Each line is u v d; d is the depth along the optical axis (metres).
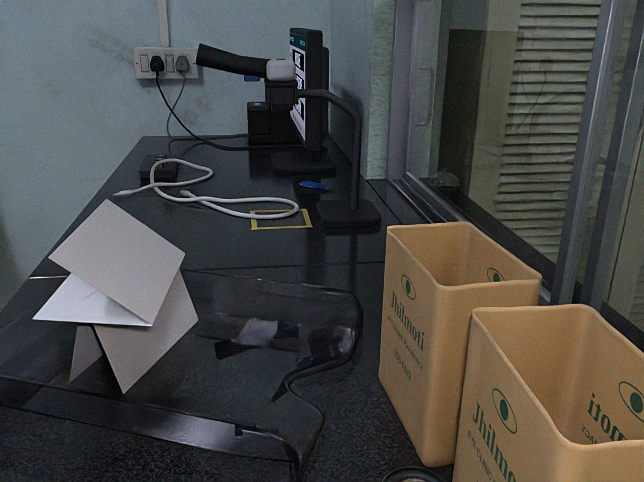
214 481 0.457
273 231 0.998
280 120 1.666
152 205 1.131
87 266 0.493
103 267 0.507
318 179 1.327
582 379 0.398
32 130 1.752
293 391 0.568
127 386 0.556
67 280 0.555
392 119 1.275
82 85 1.725
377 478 0.461
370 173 1.336
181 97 1.775
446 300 0.416
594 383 0.381
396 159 1.309
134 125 1.787
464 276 0.563
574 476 0.265
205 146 1.660
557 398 0.416
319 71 1.185
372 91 1.269
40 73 1.698
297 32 1.328
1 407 0.541
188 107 1.788
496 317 0.385
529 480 0.301
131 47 1.706
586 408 0.392
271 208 1.119
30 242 1.875
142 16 1.680
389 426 0.521
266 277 0.819
